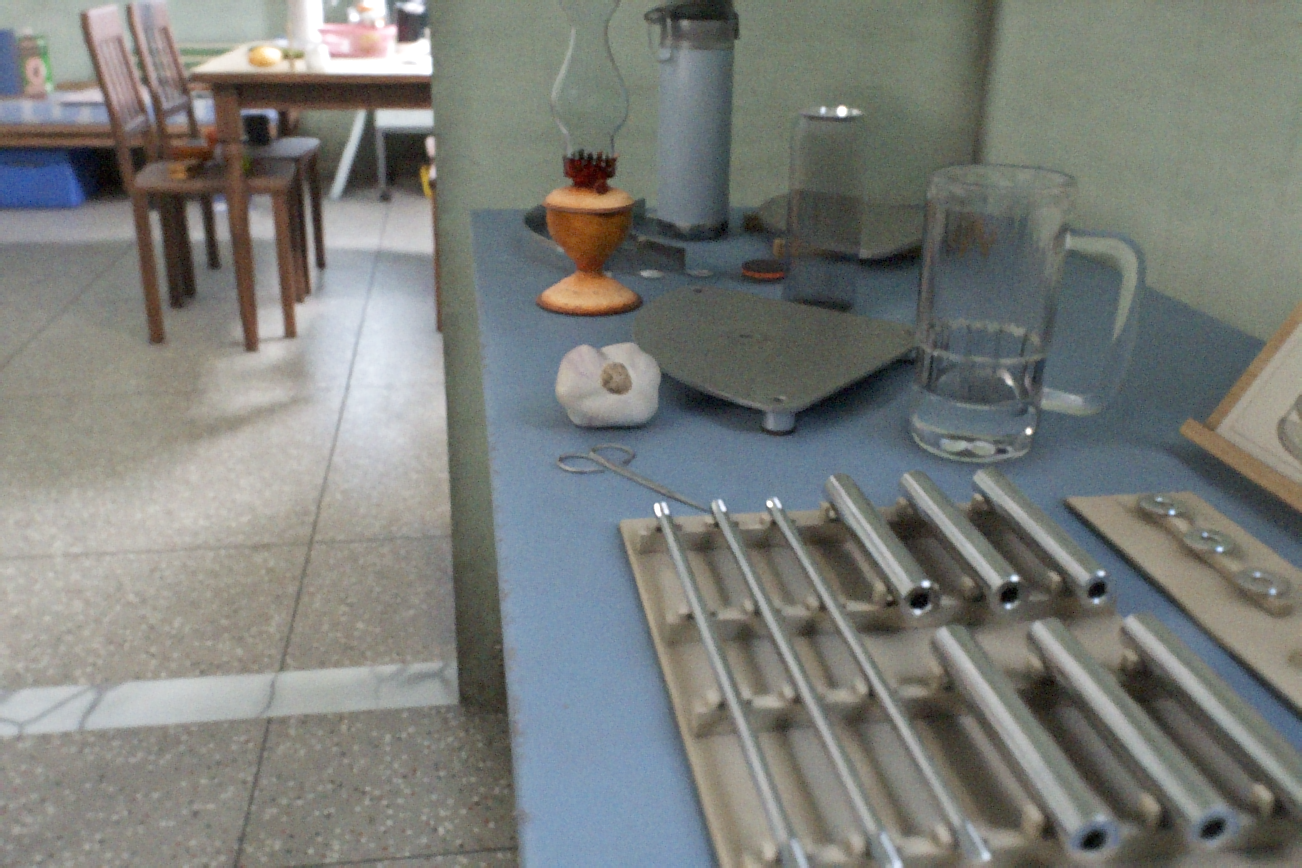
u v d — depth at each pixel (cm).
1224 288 112.3
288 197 374.9
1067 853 40.1
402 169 593.5
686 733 48.9
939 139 164.2
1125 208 128.4
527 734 49.4
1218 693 46.7
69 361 330.0
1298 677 53.6
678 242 134.6
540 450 77.6
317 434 283.9
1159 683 49.7
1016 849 41.4
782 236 129.6
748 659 54.1
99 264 430.2
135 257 440.8
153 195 550.3
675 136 131.7
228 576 219.2
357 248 460.7
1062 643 50.0
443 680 189.3
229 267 429.8
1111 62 130.1
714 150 132.1
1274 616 58.6
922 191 166.4
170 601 210.4
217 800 161.7
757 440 80.0
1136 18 125.0
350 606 210.0
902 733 46.1
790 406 79.6
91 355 335.1
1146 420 84.9
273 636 200.4
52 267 425.0
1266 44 105.2
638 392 79.8
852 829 43.7
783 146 161.3
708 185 133.2
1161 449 79.8
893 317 108.1
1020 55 150.7
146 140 361.9
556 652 55.3
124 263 432.2
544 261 123.8
